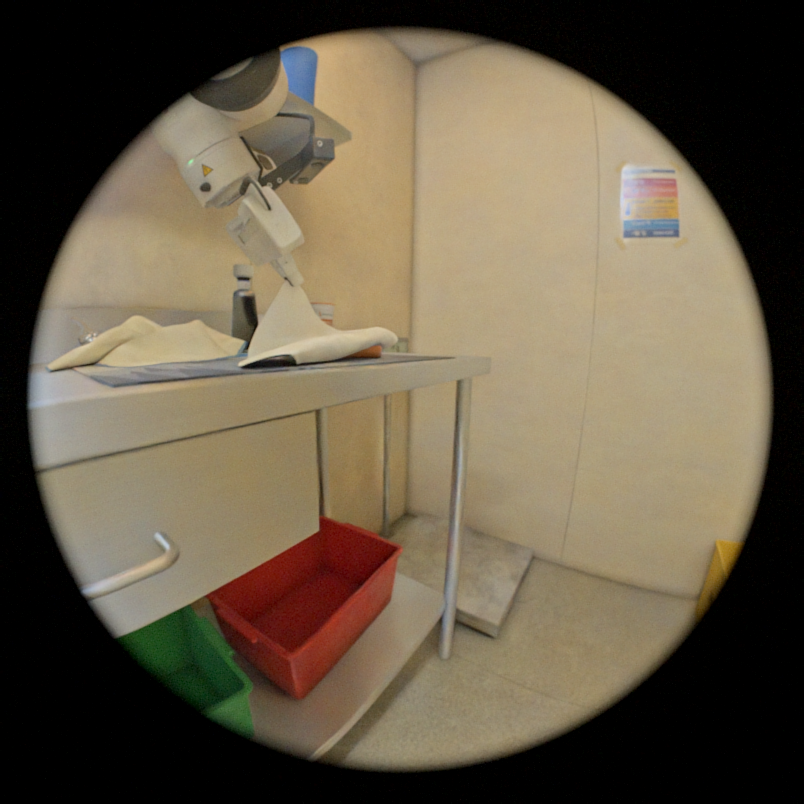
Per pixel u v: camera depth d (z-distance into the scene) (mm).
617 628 964
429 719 712
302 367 329
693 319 964
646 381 1075
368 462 1430
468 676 838
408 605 841
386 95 1221
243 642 611
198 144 317
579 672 818
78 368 308
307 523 352
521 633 985
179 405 217
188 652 606
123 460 200
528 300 1269
